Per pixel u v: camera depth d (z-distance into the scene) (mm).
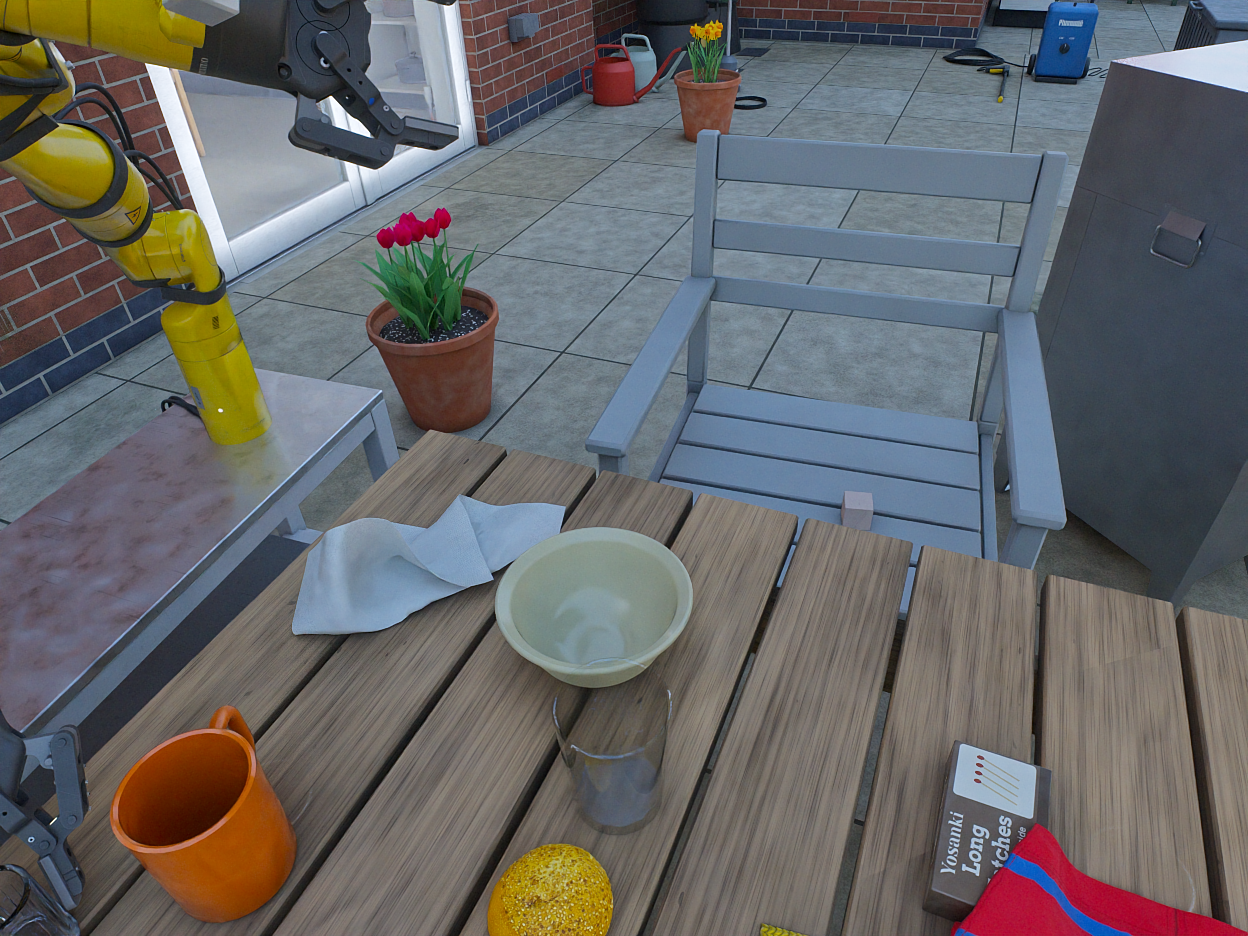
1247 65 1337
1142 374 1499
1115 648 641
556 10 4602
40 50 599
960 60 5438
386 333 2121
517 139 4360
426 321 2074
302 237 3292
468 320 2161
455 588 709
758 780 562
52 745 487
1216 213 1296
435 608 699
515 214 3477
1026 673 625
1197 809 533
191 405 1270
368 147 505
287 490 1132
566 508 800
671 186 3691
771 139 1294
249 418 1184
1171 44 5836
